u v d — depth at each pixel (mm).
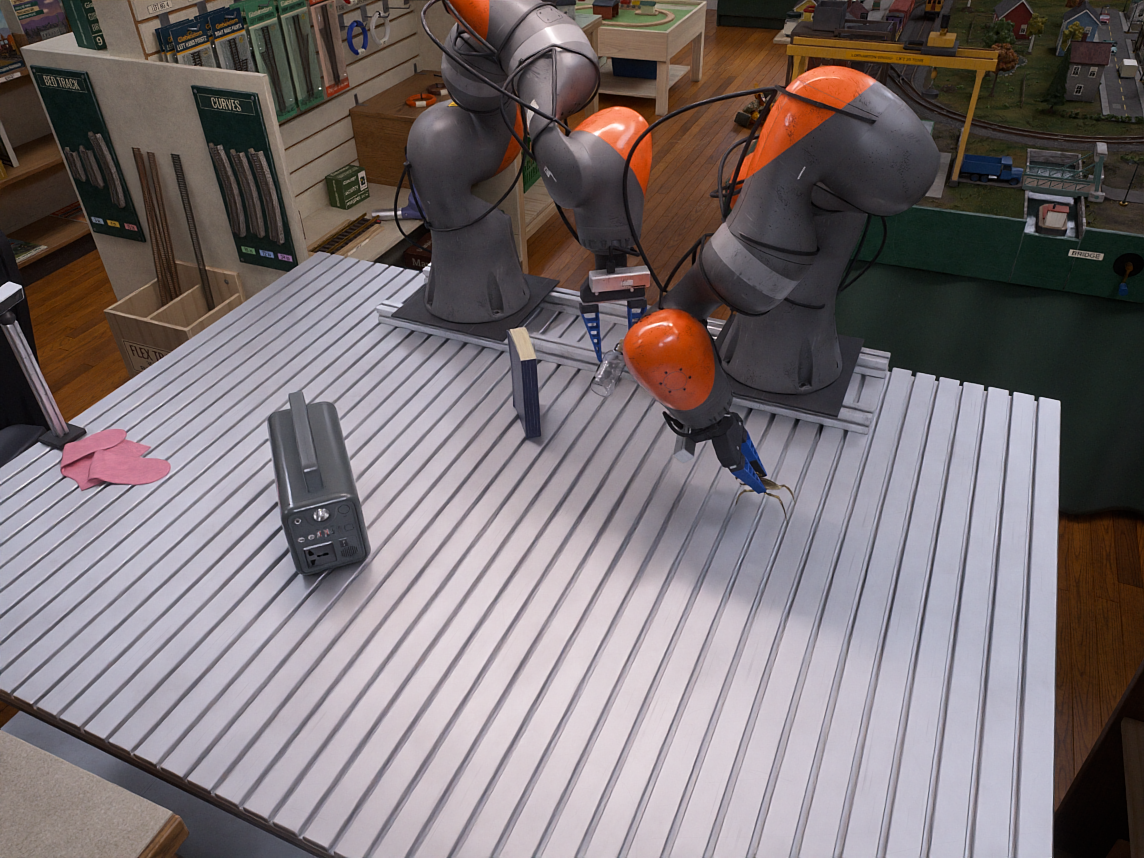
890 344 2414
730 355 1759
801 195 1152
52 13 3663
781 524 1465
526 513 1522
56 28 3689
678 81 5856
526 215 3796
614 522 1480
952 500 1500
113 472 1613
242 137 2186
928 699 1191
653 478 1567
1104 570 2325
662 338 1258
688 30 5350
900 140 1077
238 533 1485
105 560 1444
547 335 1887
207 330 2023
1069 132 2536
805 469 1593
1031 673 1219
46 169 4052
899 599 1330
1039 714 1168
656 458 1611
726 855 1031
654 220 4135
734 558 1407
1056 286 2110
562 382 1815
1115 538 2416
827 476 1558
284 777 1126
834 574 1375
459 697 1214
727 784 1102
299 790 1111
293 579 1411
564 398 1770
